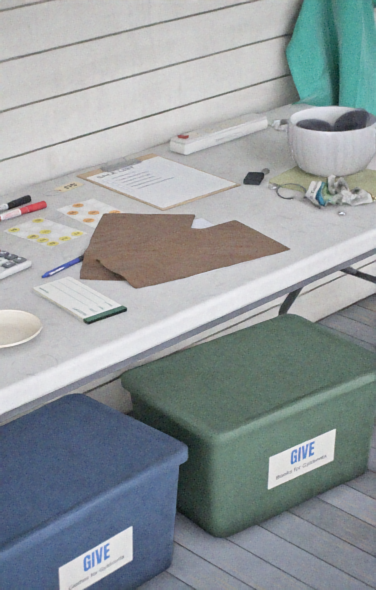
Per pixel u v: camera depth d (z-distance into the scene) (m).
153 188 2.939
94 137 3.146
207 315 2.394
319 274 2.652
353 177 2.958
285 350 3.159
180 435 2.937
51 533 2.520
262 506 3.002
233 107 3.447
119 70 3.138
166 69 3.242
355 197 2.835
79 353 2.219
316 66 3.477
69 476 2.680
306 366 3.080
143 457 2.737
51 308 2.387
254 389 2.988
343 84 3.473
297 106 3.499
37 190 2.966
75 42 3.020
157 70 3.223
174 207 2.835
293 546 2.933
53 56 2.988
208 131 3.211
